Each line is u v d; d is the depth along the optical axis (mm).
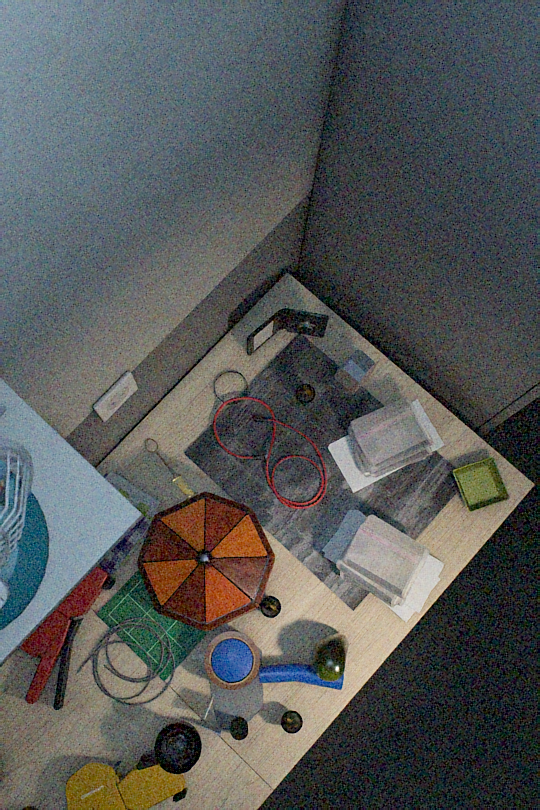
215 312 1306
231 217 1050
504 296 1068
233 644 1276
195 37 675
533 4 683
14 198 635
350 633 1329
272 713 1303
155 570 1240
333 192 1194
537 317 1048
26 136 591
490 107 815
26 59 532
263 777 1281
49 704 1309
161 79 680
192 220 954
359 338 1442
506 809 2102
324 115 1052
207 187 919
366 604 1339
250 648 1275
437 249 1101
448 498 1374
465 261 1072
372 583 1286
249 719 1299
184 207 908
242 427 1405
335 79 973
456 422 1407
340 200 1197
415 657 2189
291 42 824
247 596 1234
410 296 1269
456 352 1302
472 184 934
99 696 1311
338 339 1442
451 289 1157
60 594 756
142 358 1178
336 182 1164
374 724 2152
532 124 791
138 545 1364
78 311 883
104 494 777
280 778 1281
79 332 926
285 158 1052
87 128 645
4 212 638
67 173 669
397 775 2123
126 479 1389
